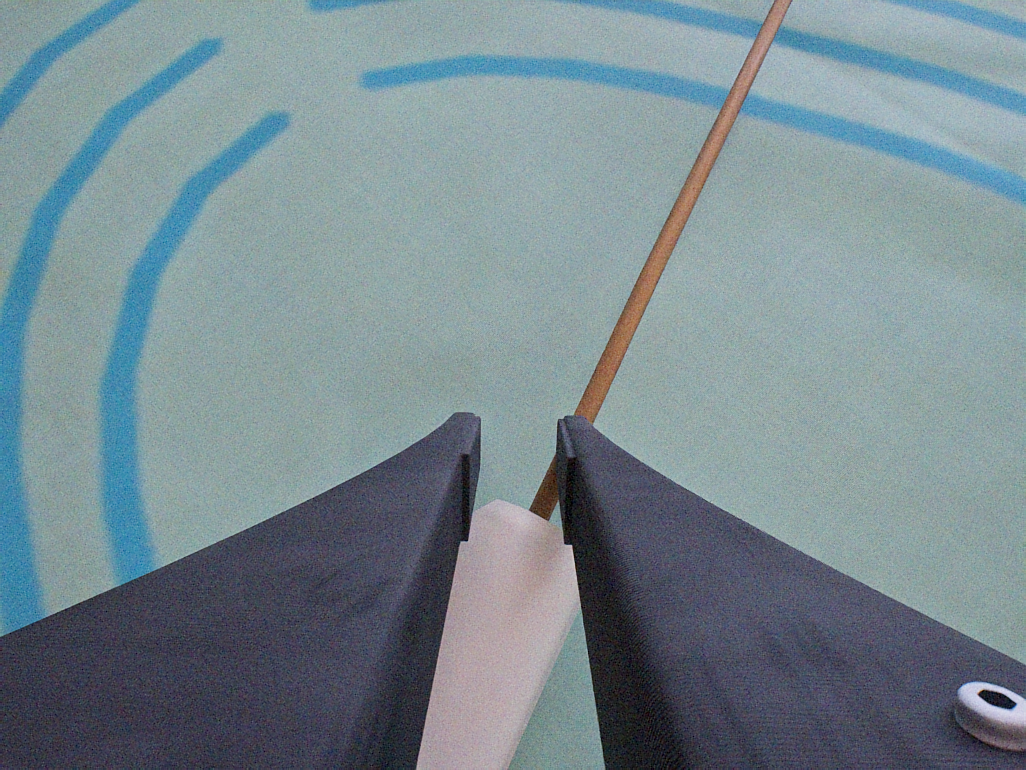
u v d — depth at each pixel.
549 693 0.110
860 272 0.142
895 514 0.120
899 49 0.170
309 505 0.065
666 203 0.151
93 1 0.188
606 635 0.054
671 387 0.132
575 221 0.150
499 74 0.171
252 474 0.127
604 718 0.054
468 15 0.181
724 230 0.148
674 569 0.052
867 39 0.172
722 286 0.142
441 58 0.174
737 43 0.173
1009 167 0.153
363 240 0.150
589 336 0.138
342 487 0.071
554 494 0.111
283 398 0.134
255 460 0.128
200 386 0.135
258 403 0.133
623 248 0.147
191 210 0.155
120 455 0.130
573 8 0.180
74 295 0.146
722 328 0.137
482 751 0.090
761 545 0.058
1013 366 0.132
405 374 0.135
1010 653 0.110
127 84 0.173
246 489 0.126
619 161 0.157
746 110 0.163
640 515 0.064
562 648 0.112
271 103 0.169
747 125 0.161
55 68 0.177
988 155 0.155
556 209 0.152
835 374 0.132
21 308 0.145
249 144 0.163
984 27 0.172
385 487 0.071
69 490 0.127
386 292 0.144
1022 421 0.127
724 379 0.133
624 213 0.151
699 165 0.140
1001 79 0.165
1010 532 0.118
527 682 0.095
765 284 0.142
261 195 0.156
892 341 0.135
